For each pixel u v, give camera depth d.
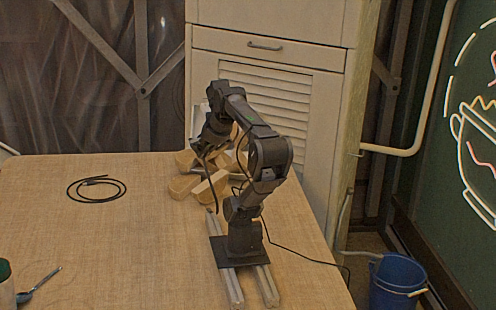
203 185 1.945
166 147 3.646
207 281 1.649
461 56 2.438
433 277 2.747
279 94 2.284
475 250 2.376
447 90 2.526
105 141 4.024
